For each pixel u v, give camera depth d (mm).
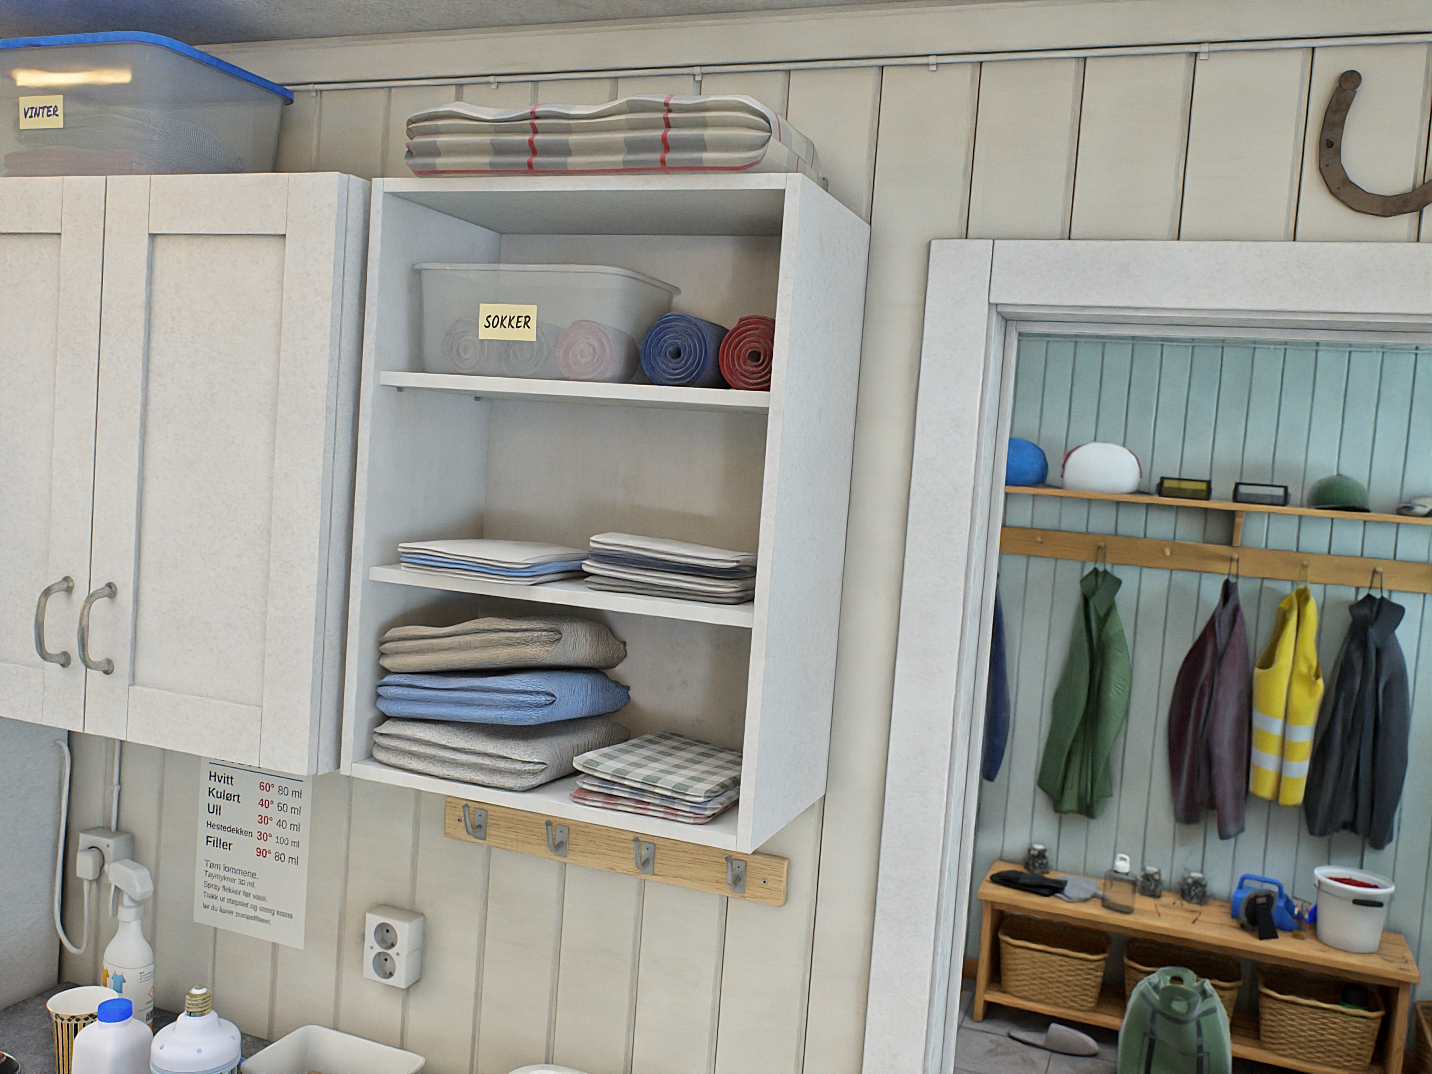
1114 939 4402
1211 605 4250
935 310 1497
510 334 1450
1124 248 1417
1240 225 1383
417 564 1457
